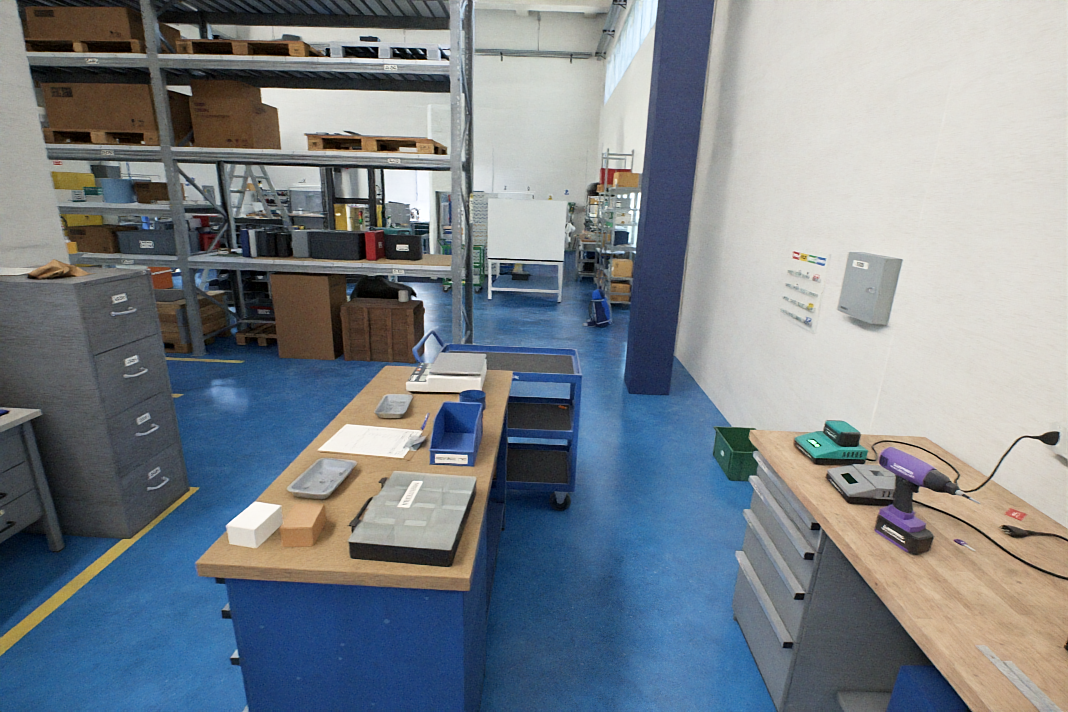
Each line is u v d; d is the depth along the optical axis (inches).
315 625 50.61
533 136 685.61
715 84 198.22
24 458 91.65
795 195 130.30
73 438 96.96
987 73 73.02
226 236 234.93
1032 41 66.02
